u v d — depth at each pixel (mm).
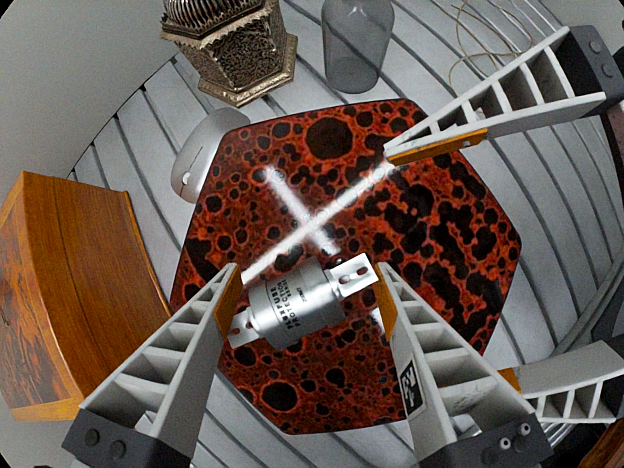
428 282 140
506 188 220
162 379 61
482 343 136
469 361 54
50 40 105
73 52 138
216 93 234
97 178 255
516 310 216
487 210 138
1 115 108
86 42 142
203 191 151
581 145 210
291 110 237
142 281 219
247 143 149
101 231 186
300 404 144
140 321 191
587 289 207
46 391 102
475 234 138
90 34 138
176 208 244
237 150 149
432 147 62
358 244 143
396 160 69
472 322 137
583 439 900
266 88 232
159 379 59
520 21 216
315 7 238
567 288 210
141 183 249
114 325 159
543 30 213
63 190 149
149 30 190
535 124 52
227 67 185
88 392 104
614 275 188
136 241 235
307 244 145
